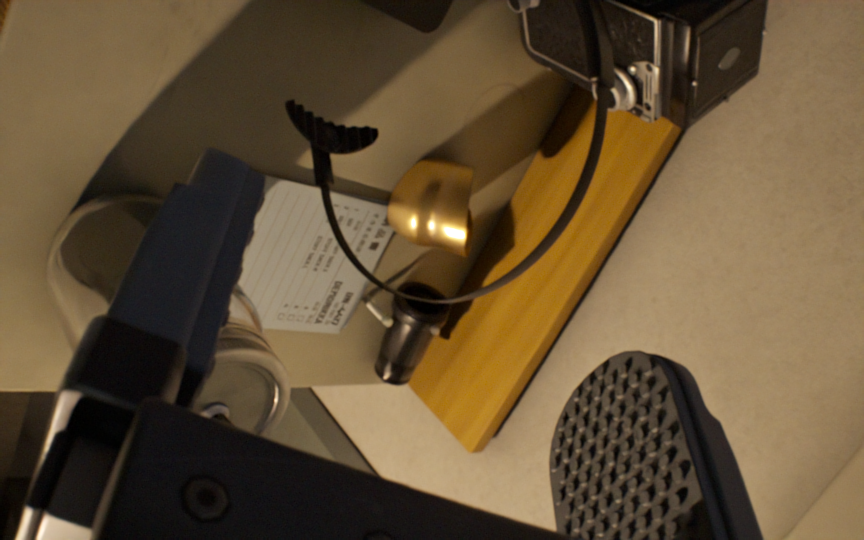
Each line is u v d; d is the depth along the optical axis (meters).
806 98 0.442
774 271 0.448
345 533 0.066
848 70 0.425
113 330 0.074
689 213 0.493
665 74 0.377
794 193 0.443
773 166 0.454
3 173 0.314
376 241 0.494
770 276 0.450
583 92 0.526
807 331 0.430
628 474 0.131
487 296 0.571
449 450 0.621
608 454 0.138
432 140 0.477
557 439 0.155
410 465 0.650
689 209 0.493
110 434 0.071
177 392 0.081
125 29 0.314
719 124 0.482
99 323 0.073
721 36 0.359
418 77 0.438
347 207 0.459
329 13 0.375
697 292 0.484
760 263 0.455
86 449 0.069
